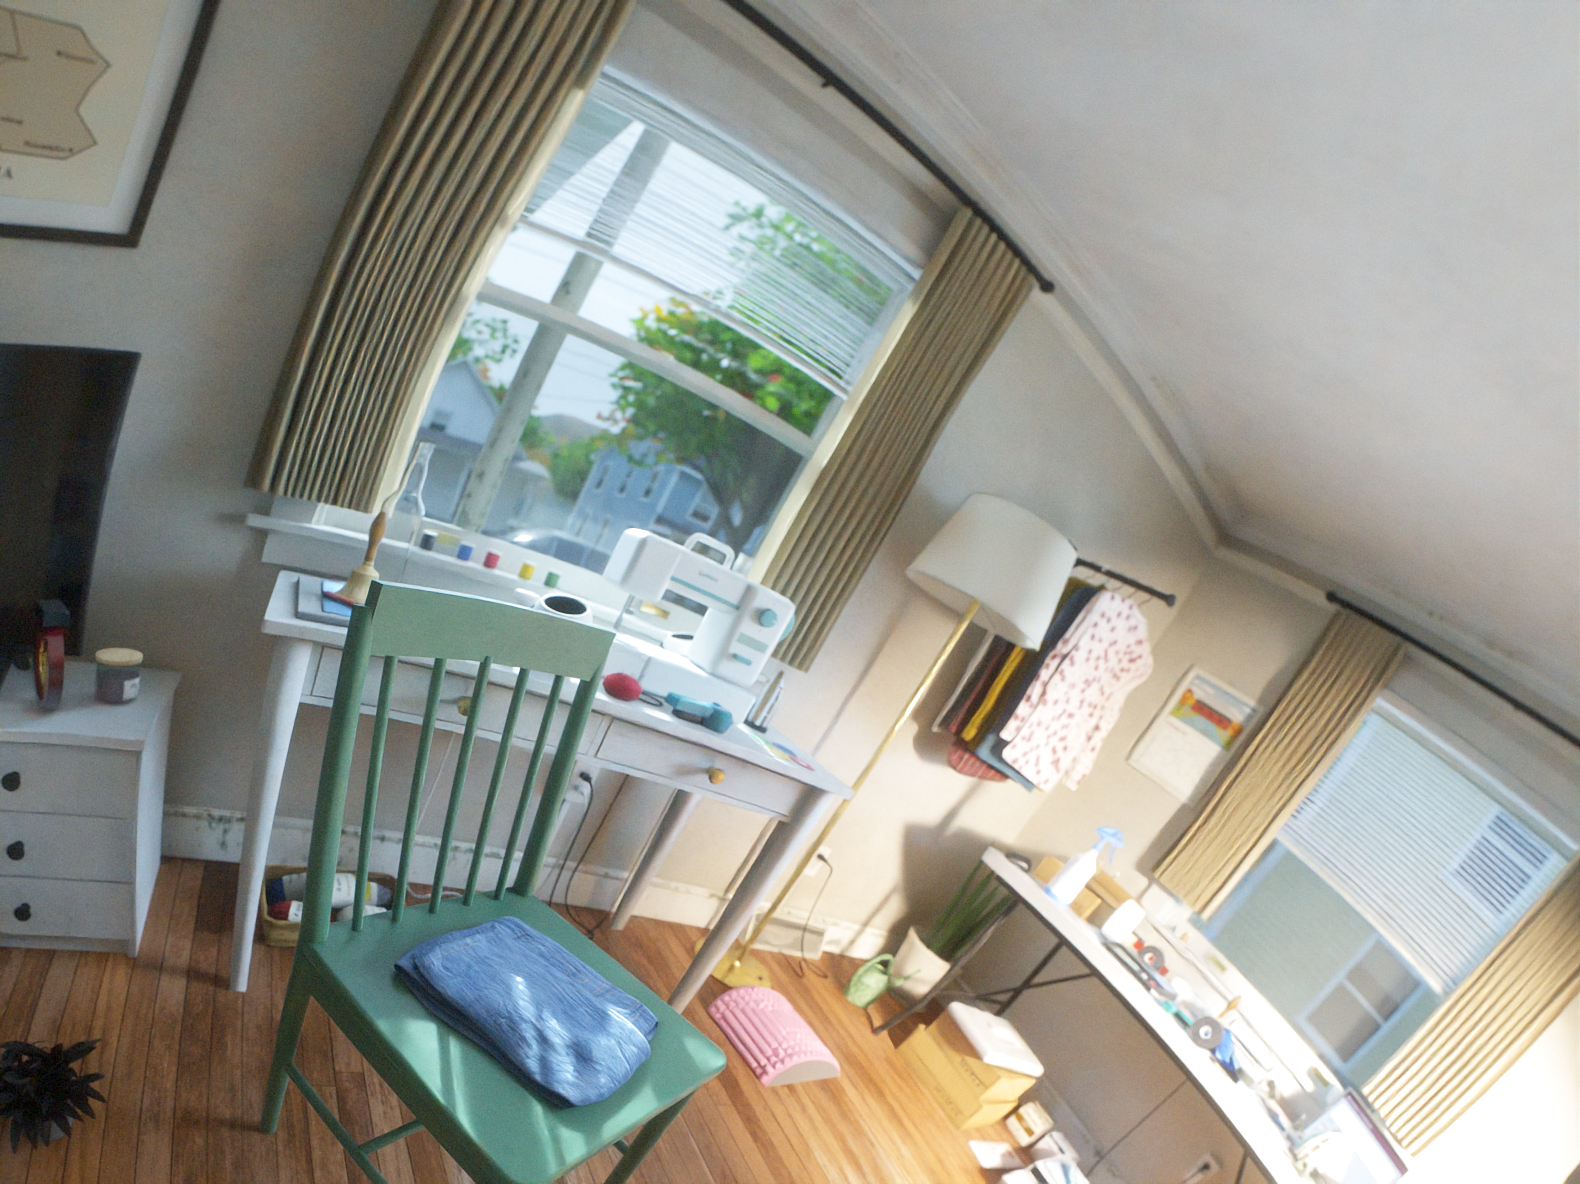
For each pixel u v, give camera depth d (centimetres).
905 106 42.4
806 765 127.9
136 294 57.2
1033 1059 194.4
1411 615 86.9
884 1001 244.4
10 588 77.2
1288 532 111.2
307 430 85.5
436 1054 73.9
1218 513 128.3
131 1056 108.4
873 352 99.7
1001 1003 225.0
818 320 85.8
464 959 82.9
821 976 235.1
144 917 130.7
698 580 106.4
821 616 141.5
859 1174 162.8
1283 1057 145.9
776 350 91.6
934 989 202.9
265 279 63.4
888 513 121.7
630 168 55.9
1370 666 101.7
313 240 59.6
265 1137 108.9
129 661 91.2
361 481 96.1
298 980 83.3
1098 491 124.8
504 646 72.2
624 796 179.9
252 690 128.6
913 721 182.4
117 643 109.6
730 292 80.3
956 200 58.9
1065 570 111.2
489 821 89.3
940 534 121.2
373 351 77.1
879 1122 183.4
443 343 78.7
